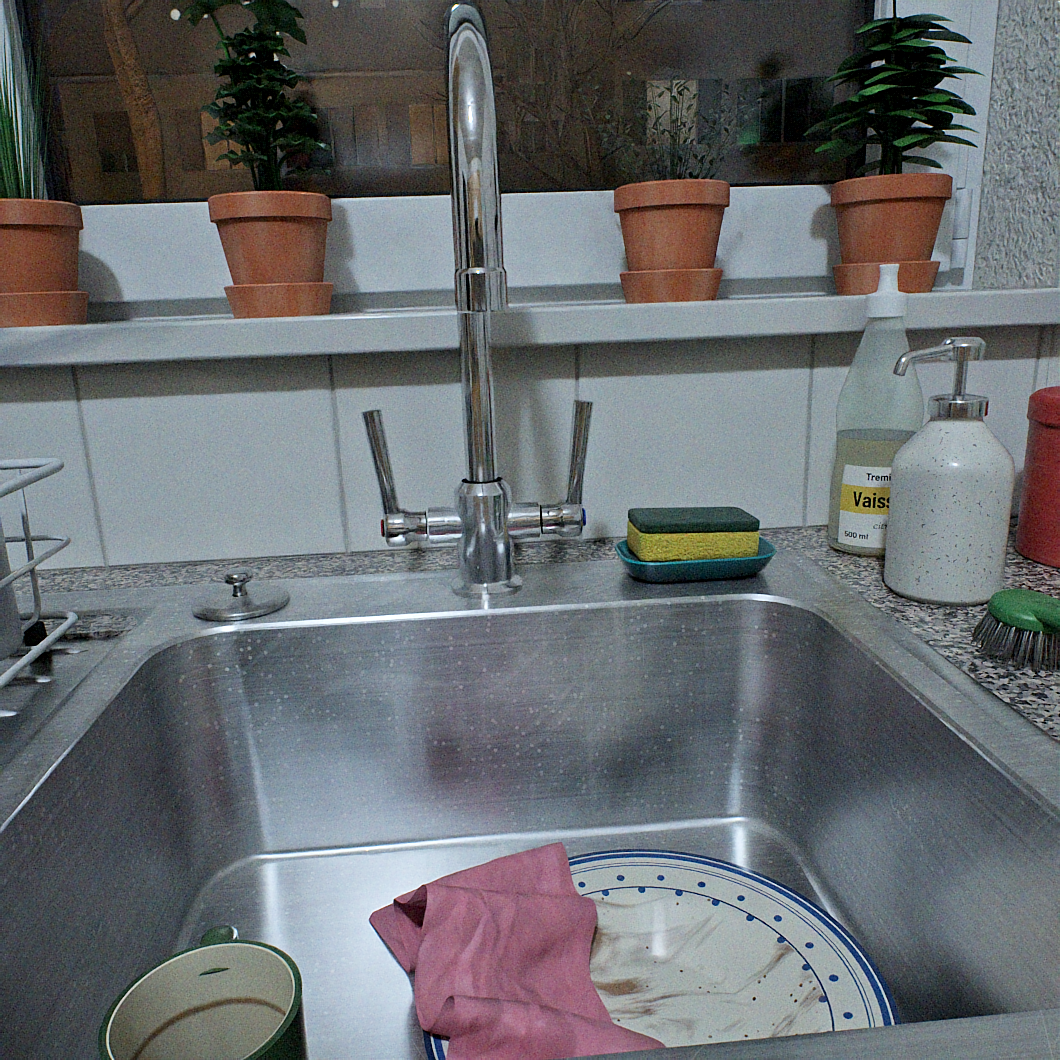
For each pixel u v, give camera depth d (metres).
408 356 0.725
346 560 0.749
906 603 0.603
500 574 0.638
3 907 0.373
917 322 0.721
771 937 0.490
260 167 0.701
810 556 0.714
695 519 0.647
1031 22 0.773
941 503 0.576
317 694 0.613
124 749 0.509
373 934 0.553
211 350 0.681
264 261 0.691
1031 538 0.678
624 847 0.630
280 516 0.751
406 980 0.515
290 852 0.633
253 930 0.560
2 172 0.701
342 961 0.531
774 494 0.783
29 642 0.568
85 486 0.731
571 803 0.645
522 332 0.697
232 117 0.691
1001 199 0.828
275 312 0.701
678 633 0.626
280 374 0.721
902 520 0.600
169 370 0.712
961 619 0.571
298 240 0.694
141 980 0.393
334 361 0.722
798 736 0.616
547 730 0.632
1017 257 0.810
